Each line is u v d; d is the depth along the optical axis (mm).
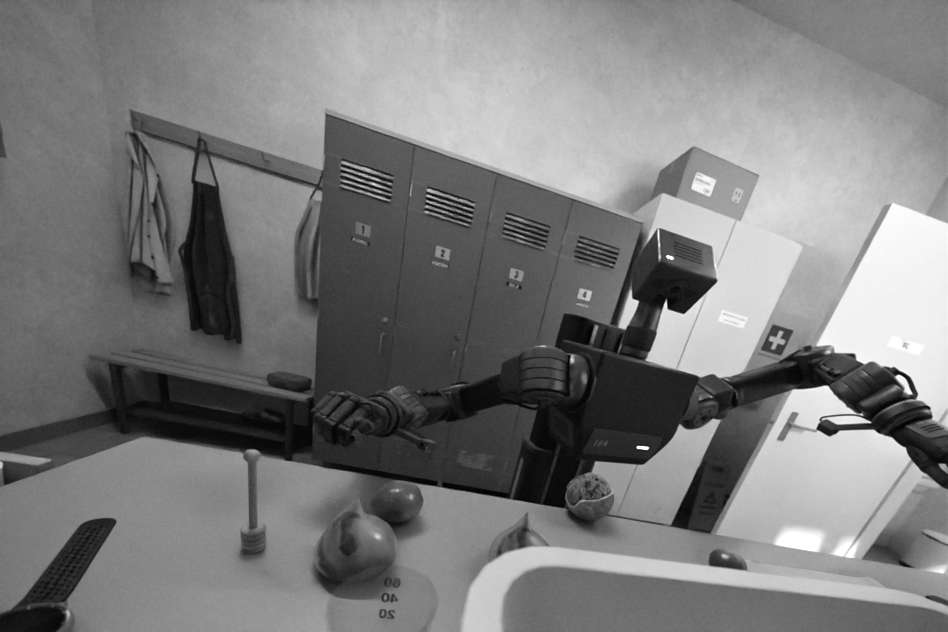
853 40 1788
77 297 1722
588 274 1711
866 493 2079
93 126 1646
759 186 2078
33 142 1456
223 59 1657
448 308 1708
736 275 1781
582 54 1775
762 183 2073
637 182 2009
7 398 1540
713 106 1909
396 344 1747
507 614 162
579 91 1830
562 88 1818
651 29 1765
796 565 582
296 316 2100
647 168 1988
